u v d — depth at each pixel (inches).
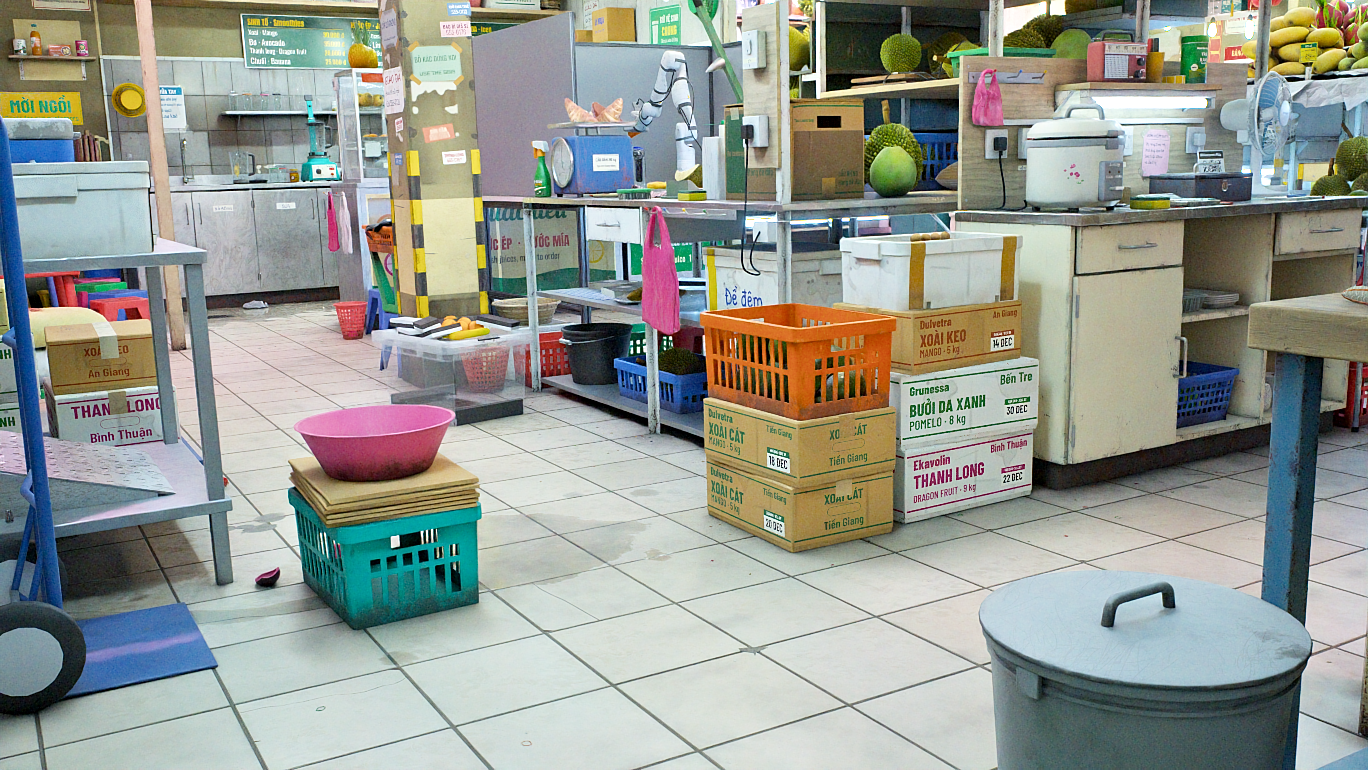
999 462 128.89
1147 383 135.86
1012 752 46.88
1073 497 130.92
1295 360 52.44
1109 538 116.67
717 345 122.70
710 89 307.62
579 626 97.99
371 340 268.22
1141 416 136.16
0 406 134.58
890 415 117.85
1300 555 54.00
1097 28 183.21
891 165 144.55
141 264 102.65
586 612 101.04
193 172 350.39
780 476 115.17
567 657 91.90
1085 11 175.90
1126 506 127.07
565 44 233.25
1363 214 154.18
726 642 93.90
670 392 169.26
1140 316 133.67
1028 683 44.54
